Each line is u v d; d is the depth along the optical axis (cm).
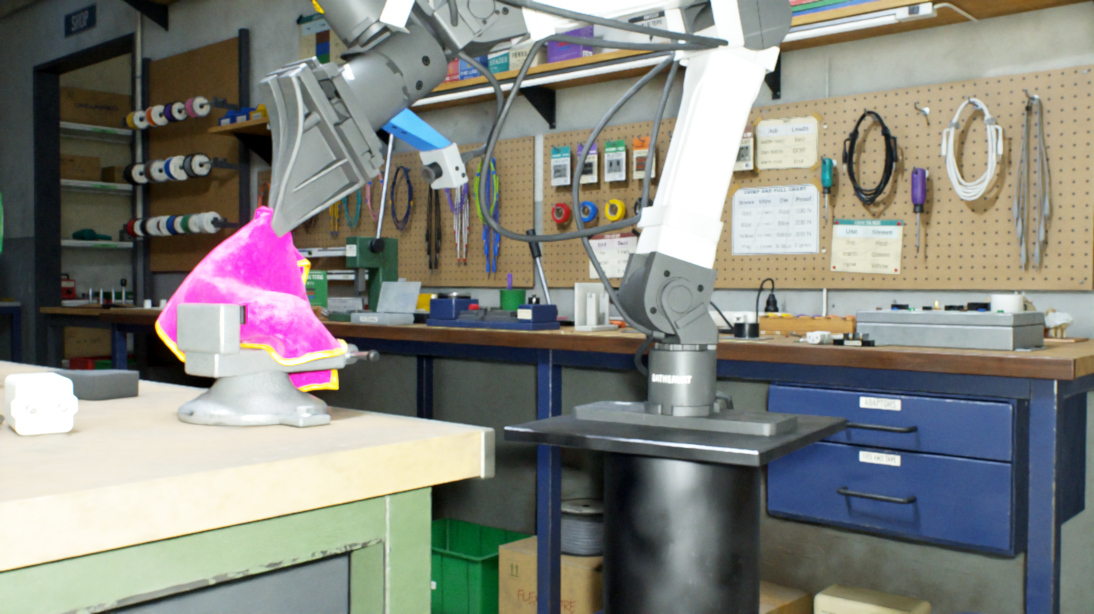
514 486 313.5
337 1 80.2
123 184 619.3
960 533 161.8
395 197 346.9
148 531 48.8
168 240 449.2
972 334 167.5
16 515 44.2
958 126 217.0
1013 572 215.9
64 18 520.1
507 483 315.5
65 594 49.0
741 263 257.3
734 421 85.6
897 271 230.1
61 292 557.9
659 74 274.6
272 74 77.8
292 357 70.1
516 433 87.7
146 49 463.9
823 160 235.8
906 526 167.7
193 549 54.1
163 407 77.4
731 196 258.6
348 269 365.0
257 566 57.1
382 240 281.3
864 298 237.0
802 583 248.9
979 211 218.1
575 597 252.0
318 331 71.3
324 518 60.5
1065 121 206.5
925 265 226.1
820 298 244.4
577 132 292.6
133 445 59.2
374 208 354.6
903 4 207.5
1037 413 154.5
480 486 323.5
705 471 85.1
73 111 599.8
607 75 278.2
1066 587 209.0
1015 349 164.0
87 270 643.1
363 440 61.5
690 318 87.1
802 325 212.8
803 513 180.1
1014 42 213.9
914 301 229.1
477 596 273.0
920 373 166.8
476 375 323.8
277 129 77.6
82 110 603.4
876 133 233.1
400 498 64.8
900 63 230.3
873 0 212.0
